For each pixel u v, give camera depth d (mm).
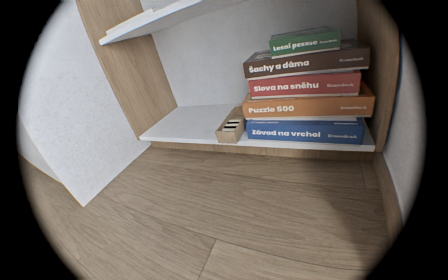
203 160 622
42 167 562
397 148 305
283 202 409
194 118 733
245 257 325
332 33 342
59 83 482
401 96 286
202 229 399
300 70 401
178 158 669
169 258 354
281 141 458
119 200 543
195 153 671
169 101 864
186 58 749
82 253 392
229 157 601
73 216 517
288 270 286
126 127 704
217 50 678
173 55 765
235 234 371
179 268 332
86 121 563
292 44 377
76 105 532
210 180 530
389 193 309
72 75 515
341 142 387
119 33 498
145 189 562
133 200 530
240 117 629
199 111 788
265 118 471
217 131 508
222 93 772
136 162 716
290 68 407
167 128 712
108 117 635
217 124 636
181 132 650
